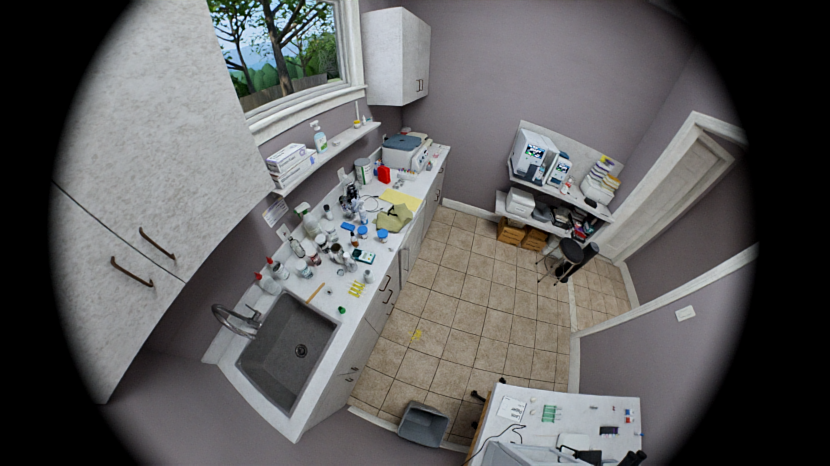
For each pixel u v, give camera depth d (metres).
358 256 0.968
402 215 1.141
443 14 0.914
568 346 1.245
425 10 0.924
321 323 0.908
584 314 1.432
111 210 0.099
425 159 1.564
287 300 0.869
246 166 0.378
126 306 0.124
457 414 1.012
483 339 1.438
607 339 0.846
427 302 1.711
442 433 0.738
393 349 1.415
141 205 0.152
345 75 0.952
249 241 0.700
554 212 1.728
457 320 1.580
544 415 0.487
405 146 1.387
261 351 0.696
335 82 0.910
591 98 0.880
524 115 1.322
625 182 1.027
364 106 1.203
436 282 1.851
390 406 1.079
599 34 0.510
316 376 0.583
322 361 0.630
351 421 0.798
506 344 1.379
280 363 0.724
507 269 1.918
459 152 1.929
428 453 0.652
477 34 0.961
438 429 0.814
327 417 0.716
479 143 1.750
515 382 1.129
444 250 2.111
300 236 1.034
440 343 1.444
